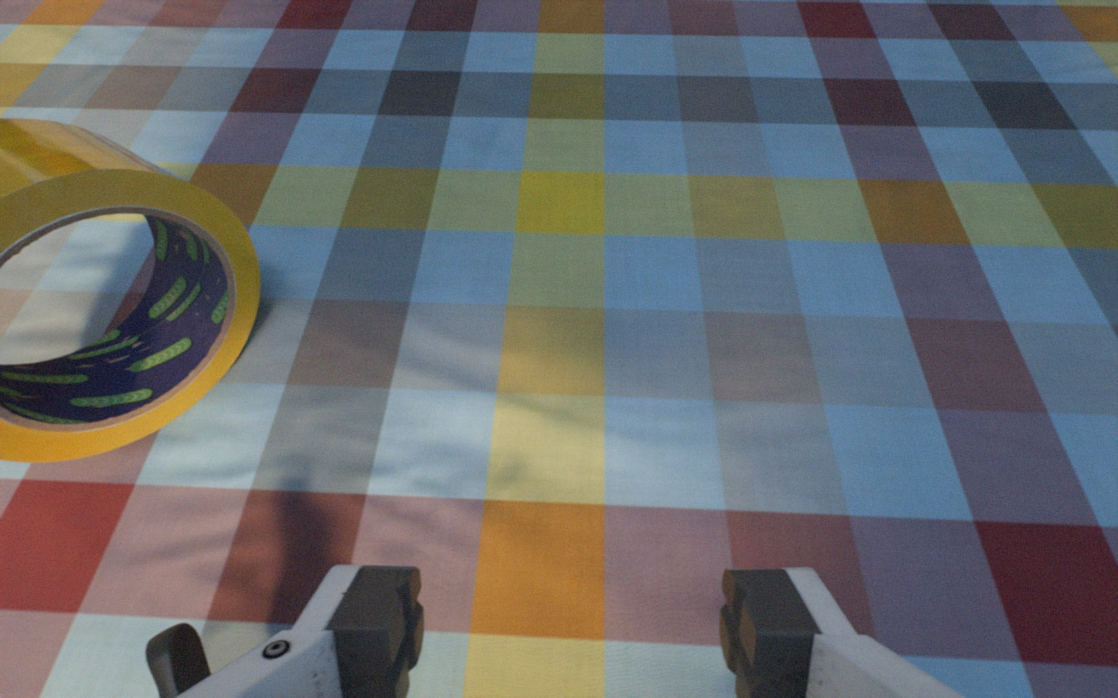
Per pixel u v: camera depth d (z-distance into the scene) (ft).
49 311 0.825
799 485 0.678
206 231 0.640
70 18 1.250
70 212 0.515
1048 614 0.601
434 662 0.583
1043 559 0.630
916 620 0.599
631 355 0.776
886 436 0.710
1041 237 0.883
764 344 0.783
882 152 0.991
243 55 1.168
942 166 0.971
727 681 0.571
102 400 0.666
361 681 0.277
